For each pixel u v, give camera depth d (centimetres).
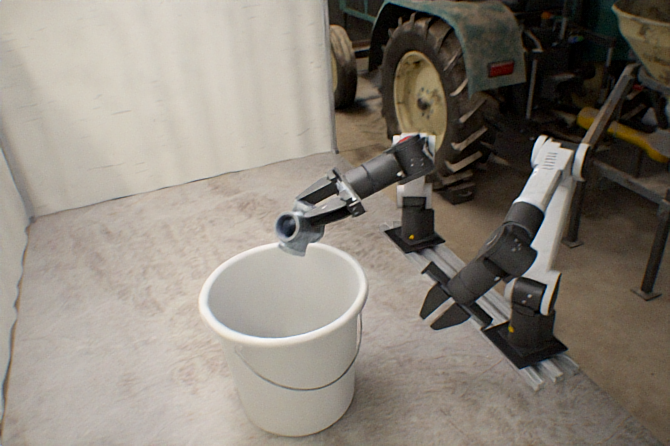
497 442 99.4
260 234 167.7
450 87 302.2
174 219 179.0
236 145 203.7
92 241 170.1
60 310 140.9
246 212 180.1
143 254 161.8
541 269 108.6
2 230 147.9
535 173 96.8
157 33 176.1
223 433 104.9
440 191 357.1
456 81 298.6
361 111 506.3
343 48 468.0
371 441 101.4
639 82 341.5
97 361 123.8
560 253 293.3
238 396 112.7
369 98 537.6
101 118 180.9
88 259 161.3
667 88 228.3
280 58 195.2
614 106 258.8
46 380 119.4
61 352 127.0
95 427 107.6
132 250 164.1
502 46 284.1
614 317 247.3
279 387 93.8
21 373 121.7
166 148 193.7
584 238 304.2
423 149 97.2
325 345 91.0
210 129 197.4
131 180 194.0
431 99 338.7
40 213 186.6
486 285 92.0
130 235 171.9
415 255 149.4
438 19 319.4
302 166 208.6
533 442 98.8
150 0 170.9
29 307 142.7
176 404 111.7
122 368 121.5
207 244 164.5
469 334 124.4
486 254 89.2
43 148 178.0
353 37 711.9
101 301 143.2
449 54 300.6
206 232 170.6
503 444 98.9
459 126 303.4
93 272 155.2
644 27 216.7
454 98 300.2
